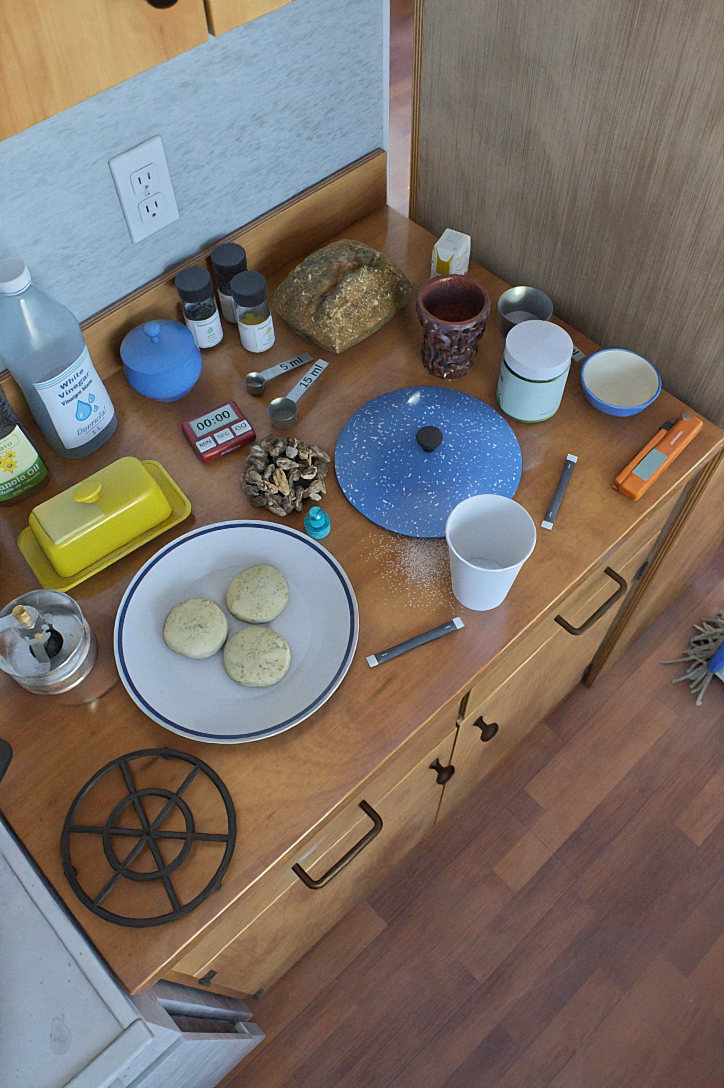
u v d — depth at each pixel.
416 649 0.895
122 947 0.748
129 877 0.766
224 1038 1.041
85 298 1.013
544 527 0.971
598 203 0.999
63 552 0.905
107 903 0.768
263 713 0.847
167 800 0.816
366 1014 1.507
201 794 0.819
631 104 0.881
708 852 1.642
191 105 0.941
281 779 0.826
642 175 0.927
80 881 0.778
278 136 1.061
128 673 0.863
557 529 0.969
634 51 0.839
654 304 1.031
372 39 1.064
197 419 1.035
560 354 0.973
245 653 0.867
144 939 0.751
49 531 0.901
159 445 1.041
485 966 1.545
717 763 1.734
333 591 0.914
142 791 0.806
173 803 0.801
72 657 0.840
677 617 1.909
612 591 1.250
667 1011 1.498
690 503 1.207
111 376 1.102
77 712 0.864
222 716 0.846
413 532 0.958
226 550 0.947
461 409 1.035
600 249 1.042
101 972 0.730
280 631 0.900
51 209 0.902
